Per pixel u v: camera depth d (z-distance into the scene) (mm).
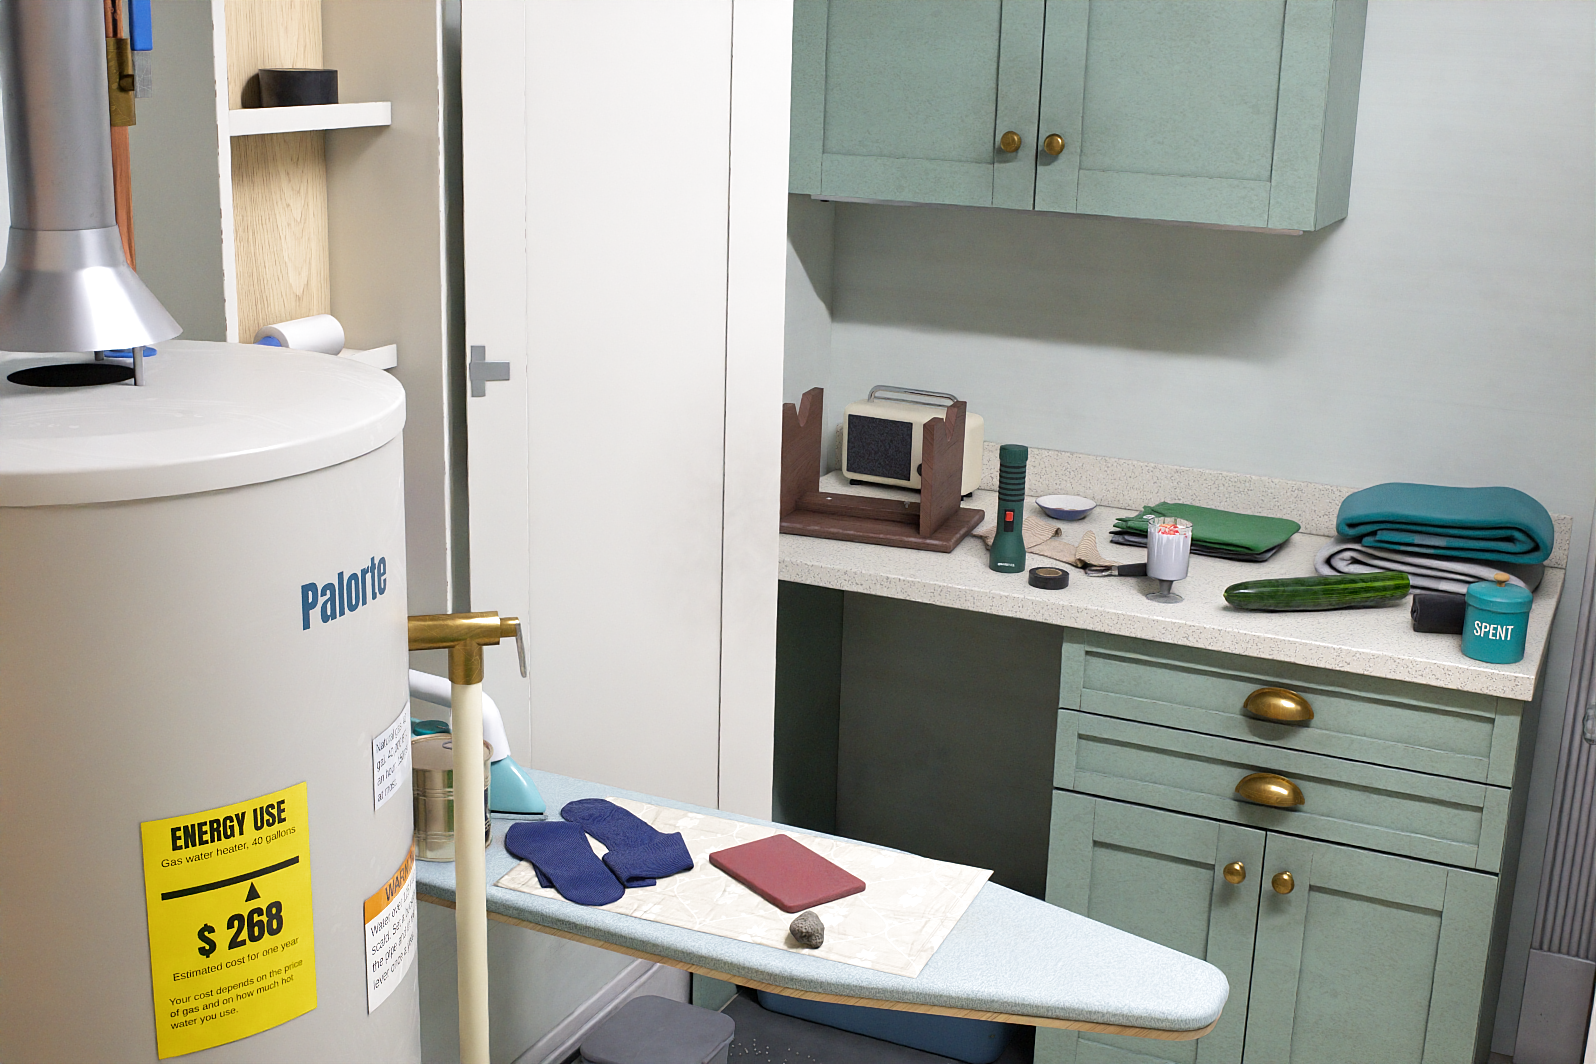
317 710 1427
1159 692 2881
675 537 2317
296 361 1603
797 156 3244
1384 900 2802
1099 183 3031
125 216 1562
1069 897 3015
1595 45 2956
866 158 3191
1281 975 2890
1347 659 2716
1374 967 2831
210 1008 1407
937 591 2970
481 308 2191
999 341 3494
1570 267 3046
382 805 1527
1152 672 2879
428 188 2169
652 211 2208
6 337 1412
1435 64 3064
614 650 2338
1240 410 3331
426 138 2155
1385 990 2832
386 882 1547
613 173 2187
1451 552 2932
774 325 2272
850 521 3230
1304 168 2889
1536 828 3270
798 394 3539
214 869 1384
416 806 1997
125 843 1346
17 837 1325
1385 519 2961
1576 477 3114
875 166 3187
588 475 2273
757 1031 3397
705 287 2245
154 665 1325
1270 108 2898
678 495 2304
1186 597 2926
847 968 1810
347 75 2183
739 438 2299
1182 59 2938
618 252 2212
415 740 2061
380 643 1498
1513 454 3149
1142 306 3364
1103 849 2980
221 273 1862
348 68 2180
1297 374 3274
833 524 3208
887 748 3786
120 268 1465
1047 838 3679
